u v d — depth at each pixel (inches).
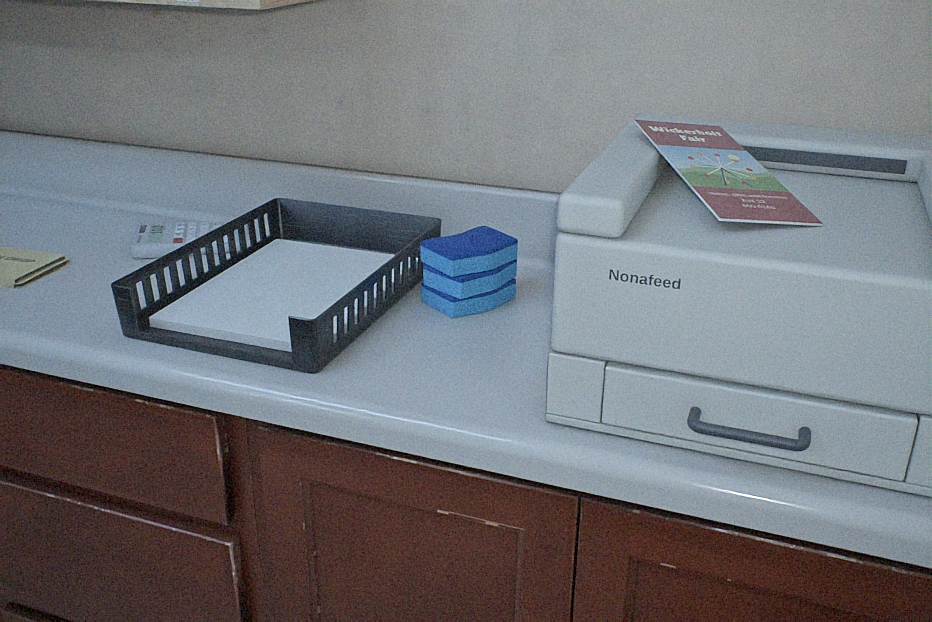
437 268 41.33
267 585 42.31
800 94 41.04
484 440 32.65
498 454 32.51
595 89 44.23
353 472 36.63
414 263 44.20
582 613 35.24
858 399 28.66
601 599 34.64
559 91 44.89
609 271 29.96
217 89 51.84
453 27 45.55
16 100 57.41
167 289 44.38
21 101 57.29
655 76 42.99
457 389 35.50
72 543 45.06
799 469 30.28
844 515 28.80
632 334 30.54
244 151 52.81
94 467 42.22
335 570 39.60
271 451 37.80
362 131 49.59
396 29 46.65
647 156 34.11
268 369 36.87
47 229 52.32
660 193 34.44
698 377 30.59
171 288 44.50
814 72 40.49
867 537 28.67
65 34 54.11
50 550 45.93
